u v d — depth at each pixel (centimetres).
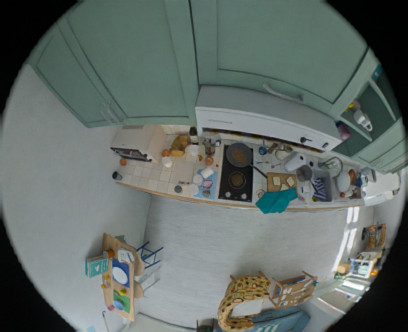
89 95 36.0
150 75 30.9
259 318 75.9
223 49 21.4
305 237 141.3
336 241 119.8
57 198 41.4
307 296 64.8
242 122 31.5
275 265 132.1
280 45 15.7
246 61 23.3
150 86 35.3
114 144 91.3
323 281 88.9
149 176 105.4
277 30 12.3
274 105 28.5
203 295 122.7
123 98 40.5
